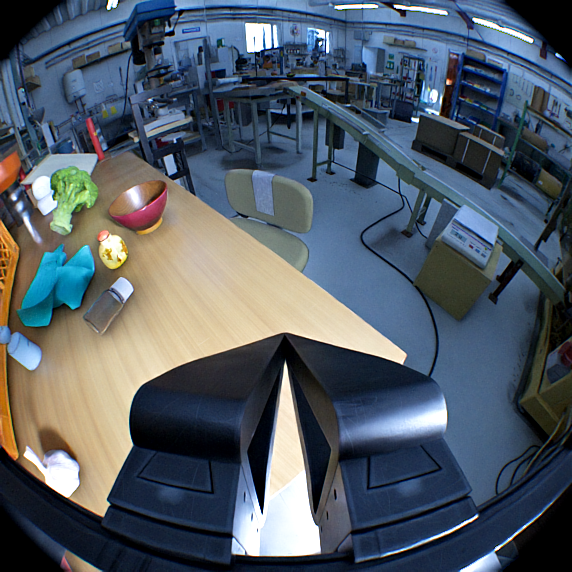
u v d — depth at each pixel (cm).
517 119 218.3
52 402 19.6
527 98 180.3
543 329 84.8
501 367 87.1
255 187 80.5
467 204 112.4
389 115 394.1
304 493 23.9
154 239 38.3
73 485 12.2
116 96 335.1
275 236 88.5
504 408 73.6
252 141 275.3
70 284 28.8
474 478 57.1
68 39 157.3
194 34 333.8
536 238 154.9
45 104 228.2
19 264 38.4
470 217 94.9
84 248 36.6
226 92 161.0
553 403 51.2
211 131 328.3
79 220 46.6
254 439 6.3
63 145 76.9
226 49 192.8
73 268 30.3
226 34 374.0
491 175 198.1
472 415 75.8
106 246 30.6
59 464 12.5
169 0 36.8
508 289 117.7
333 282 126.4
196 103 216.9
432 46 364.9
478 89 239.3
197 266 33.7
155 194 41.1
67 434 17.5
